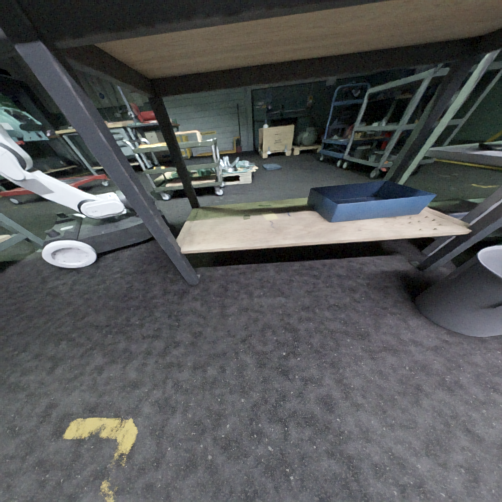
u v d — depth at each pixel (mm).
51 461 362
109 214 961
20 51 218
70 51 262
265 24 309
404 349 474
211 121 4673
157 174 3201
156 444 369
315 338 520
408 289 633
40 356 551
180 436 375
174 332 577
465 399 383
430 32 413
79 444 379
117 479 335
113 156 320
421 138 661
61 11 198
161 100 565
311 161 2884
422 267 688
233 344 527
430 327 516
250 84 538
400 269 718
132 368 497
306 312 594
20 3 193
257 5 197
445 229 541
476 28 419
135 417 408
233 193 1801
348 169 2203
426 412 372
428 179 1611
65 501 320
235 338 542
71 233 899
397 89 1571
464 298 430
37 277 900
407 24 363
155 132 4502
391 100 2959
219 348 521
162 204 1713
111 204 928
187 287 743
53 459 364
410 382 415
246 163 2110
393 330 518
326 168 2361
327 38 387
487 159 552
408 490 297
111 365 509
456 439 338
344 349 488
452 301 458
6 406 449
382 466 320
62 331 619
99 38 218
